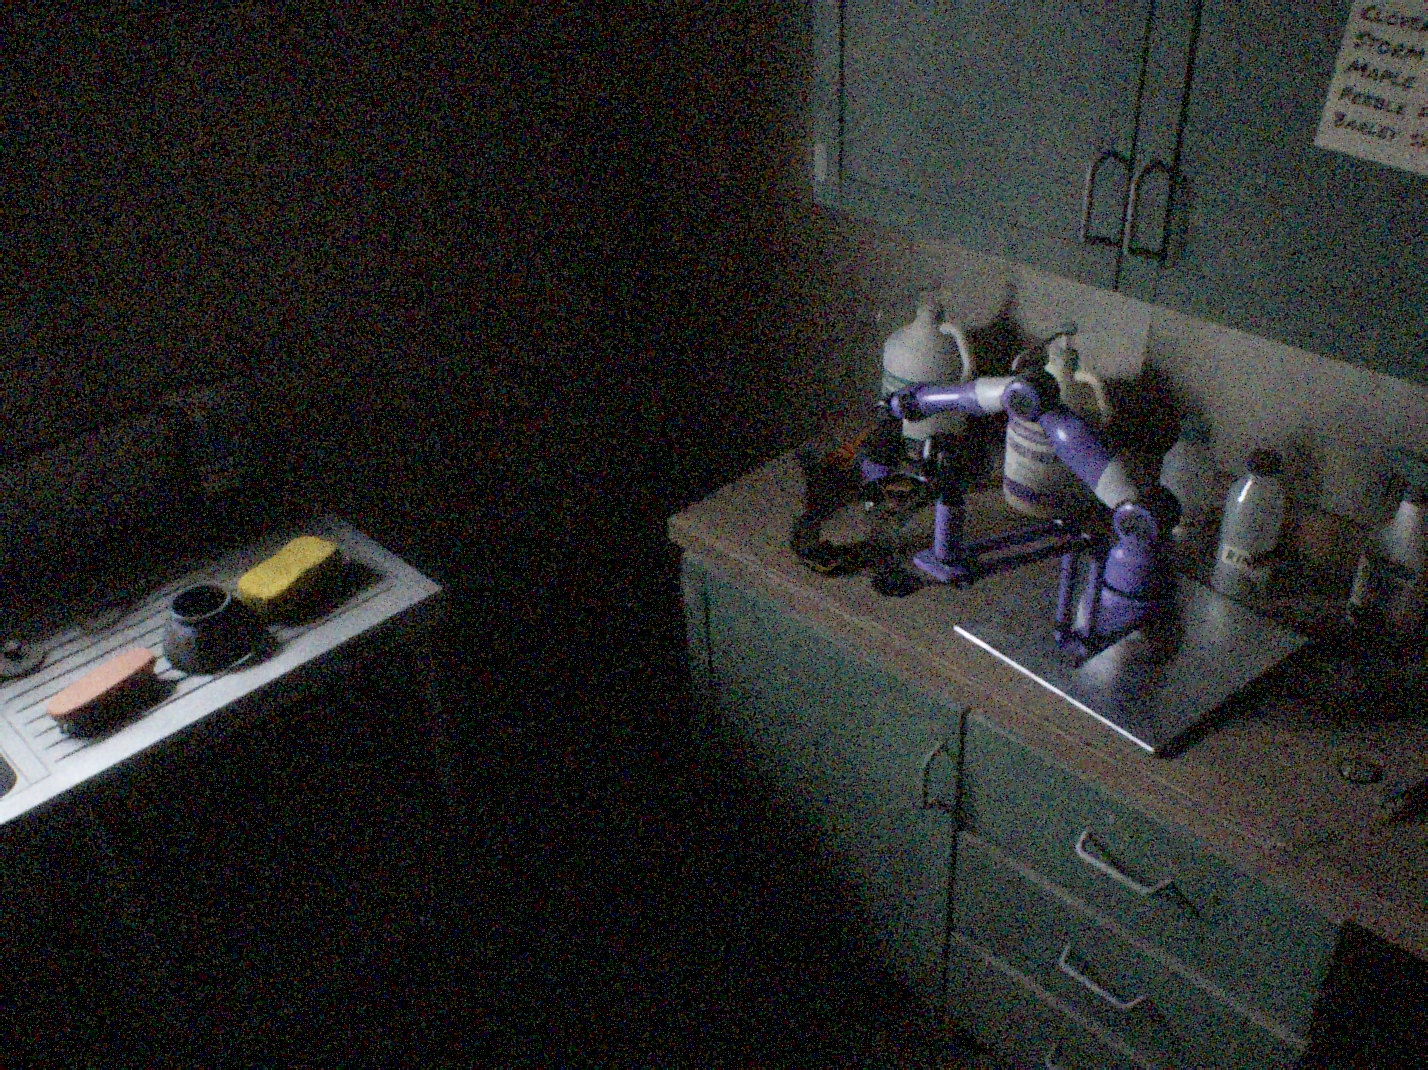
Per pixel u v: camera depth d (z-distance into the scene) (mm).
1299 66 1557
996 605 2103
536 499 3166
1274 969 1789
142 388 2404
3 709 2076
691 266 3017
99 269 2273
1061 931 2081
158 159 2271
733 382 3082
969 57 1877
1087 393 2207
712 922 2768
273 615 2193
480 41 2603
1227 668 1951
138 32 2172
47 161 2153
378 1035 2594
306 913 2573
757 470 2493
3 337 2209
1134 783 1819
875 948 2490
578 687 3395
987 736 2015
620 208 3003
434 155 2629
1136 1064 2084
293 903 2595
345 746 2949
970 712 2028
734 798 2649
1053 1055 2196
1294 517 2151
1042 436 2224
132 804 2721
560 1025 2588
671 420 3322
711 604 2417
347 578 2303
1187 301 1782
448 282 2765
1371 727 1855
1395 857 1668
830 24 2023
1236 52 1604
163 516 2486
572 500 3248
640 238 3077
